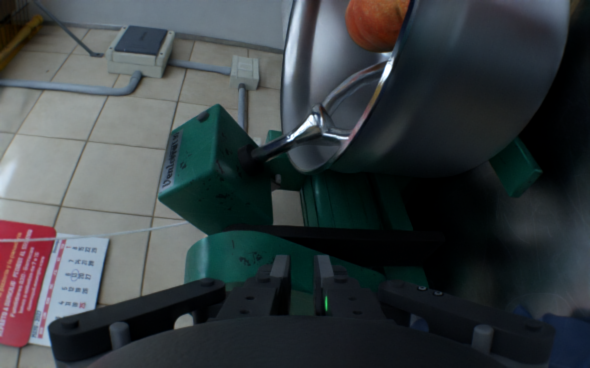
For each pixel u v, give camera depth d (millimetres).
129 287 577
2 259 508
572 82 364
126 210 678
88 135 775
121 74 963
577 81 356
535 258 403
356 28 427
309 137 424
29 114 758
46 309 489
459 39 239
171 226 646
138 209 689
